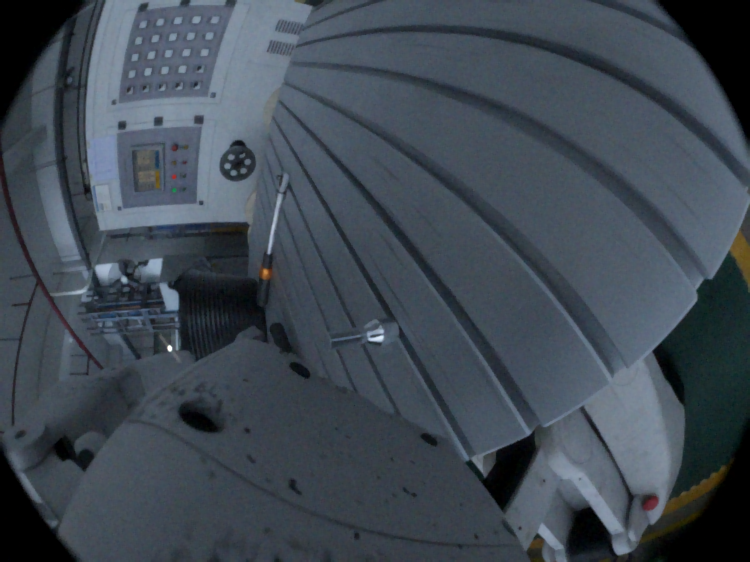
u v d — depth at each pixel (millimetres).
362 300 224
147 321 3537
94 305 2733
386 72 185
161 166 1061
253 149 1322
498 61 91
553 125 80
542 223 95
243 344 55
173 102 837
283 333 428
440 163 140
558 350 91
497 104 104
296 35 861
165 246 3887
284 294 446
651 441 195
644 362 255
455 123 126
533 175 94
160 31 461
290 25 797
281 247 450
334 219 274
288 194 401
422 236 159
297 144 362
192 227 7985
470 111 116
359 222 220
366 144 203
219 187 1398
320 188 288
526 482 256
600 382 72
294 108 385
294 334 412
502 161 107
